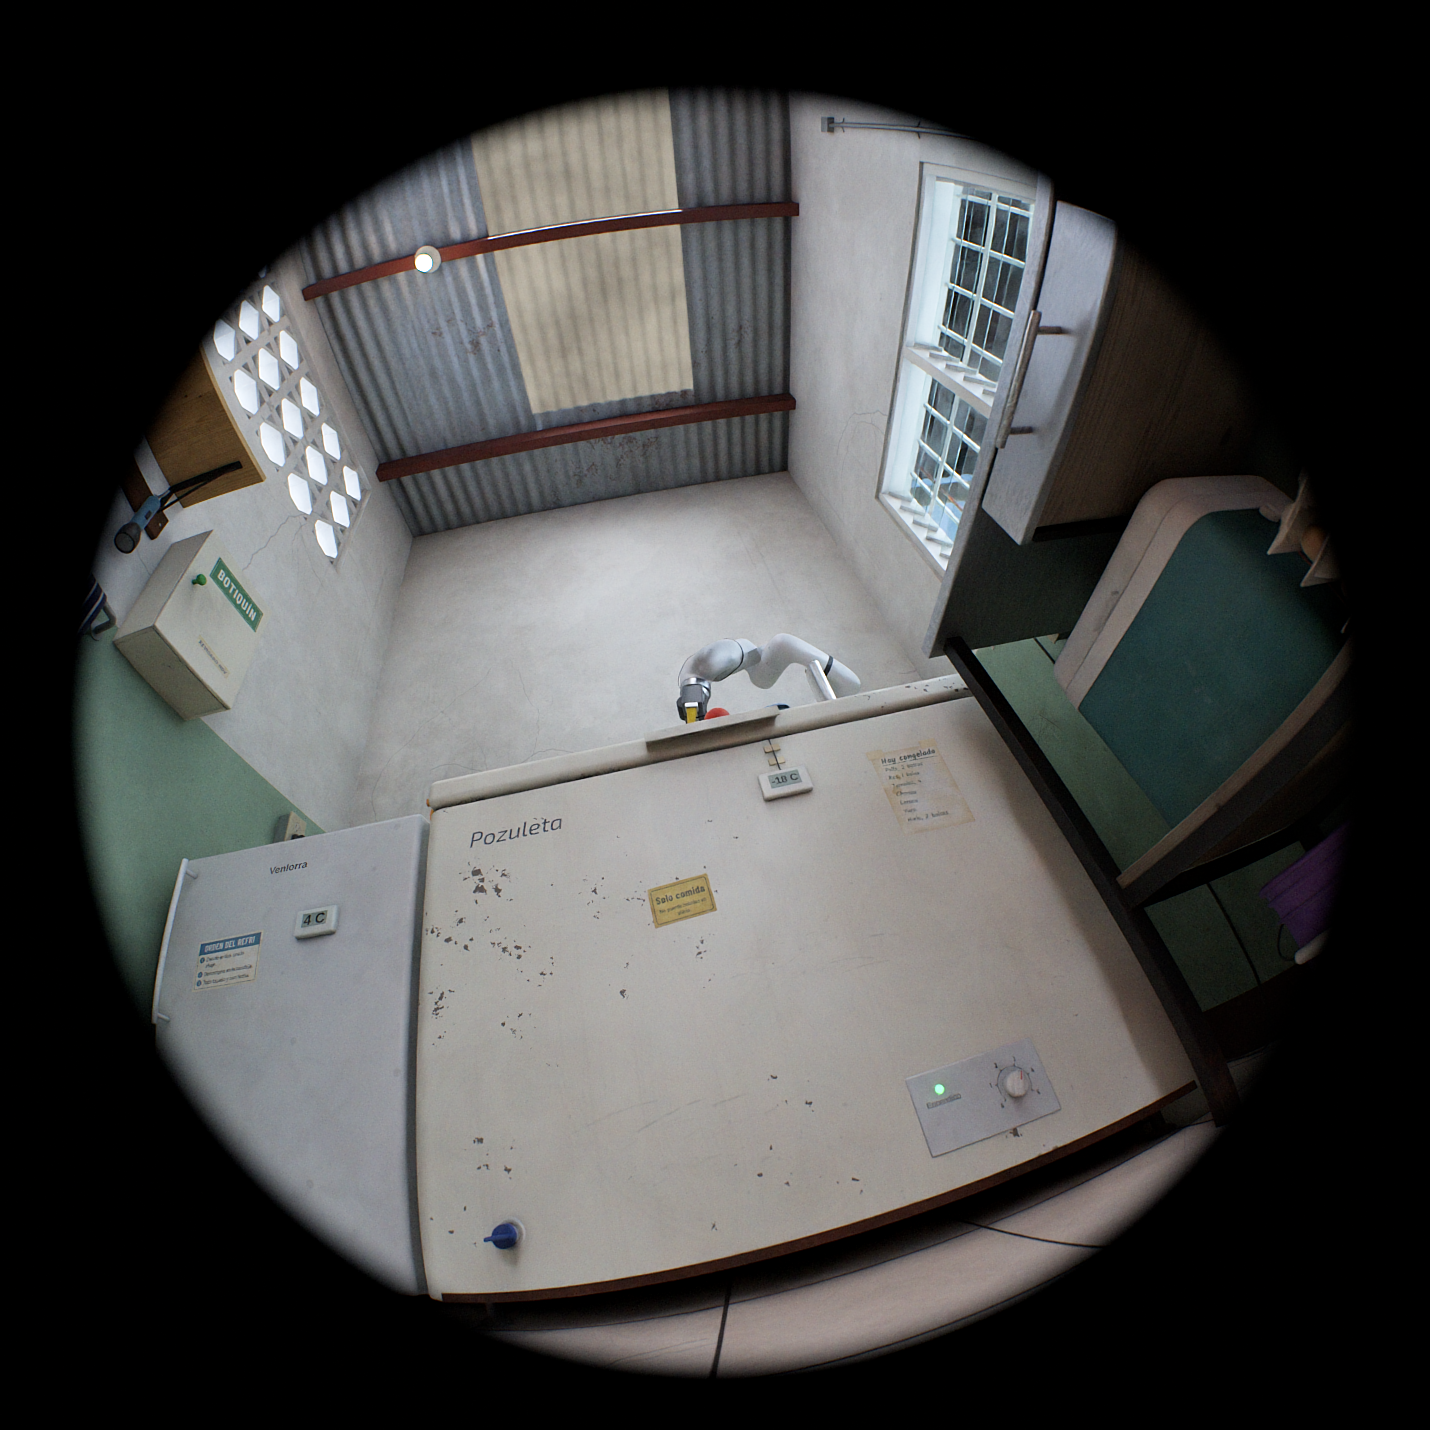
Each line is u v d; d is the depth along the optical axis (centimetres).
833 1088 70.4
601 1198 63.5
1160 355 55.0
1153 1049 69.2
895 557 208.5
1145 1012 72.4
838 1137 66.7
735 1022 76.2
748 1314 51.1
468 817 98.8
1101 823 129.5
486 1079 72.5
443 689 218.1
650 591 249.1
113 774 91.8
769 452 301.3
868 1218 60.7
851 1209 61.5
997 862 88.6
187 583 107.8
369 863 101.5
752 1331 44.8
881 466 204.1
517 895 89.3
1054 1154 62.8
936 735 104.8
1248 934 91.1
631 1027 76.4
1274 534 54.8
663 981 80.1
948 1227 65.9
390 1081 78.2
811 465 272.9
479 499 286.0
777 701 205.5
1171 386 58.5
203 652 110.9
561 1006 78.5
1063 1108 66.2
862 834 93.0
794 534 271.1
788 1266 70.1
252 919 94.8
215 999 85.3
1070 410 58.3
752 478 307.0
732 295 240.2
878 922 83.8
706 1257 59.1
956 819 93.7
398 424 248.1
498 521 294.0
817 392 243.9
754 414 274.0
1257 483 62.1
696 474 302.4
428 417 249.4
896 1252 61.7
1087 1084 67.6
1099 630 76.2
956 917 83.5
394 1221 66.0
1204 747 62.7
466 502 285.6
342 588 205.5
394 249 195.9
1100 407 59.6
